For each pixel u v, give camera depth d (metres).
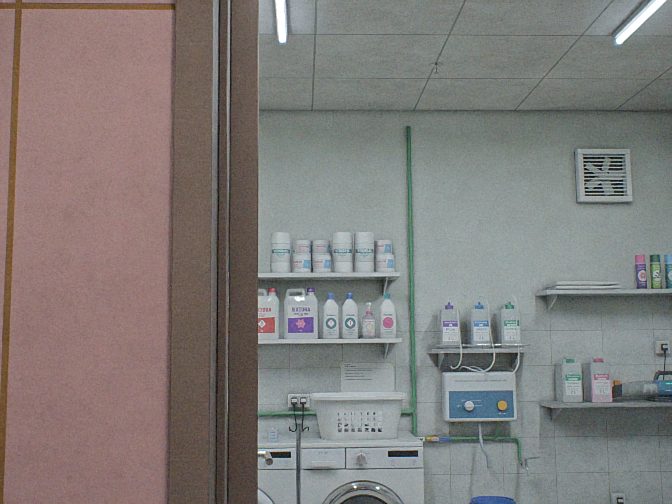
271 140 4.826
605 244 4.822
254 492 1.130
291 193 4.793
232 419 1.138
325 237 4.769
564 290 4.559
